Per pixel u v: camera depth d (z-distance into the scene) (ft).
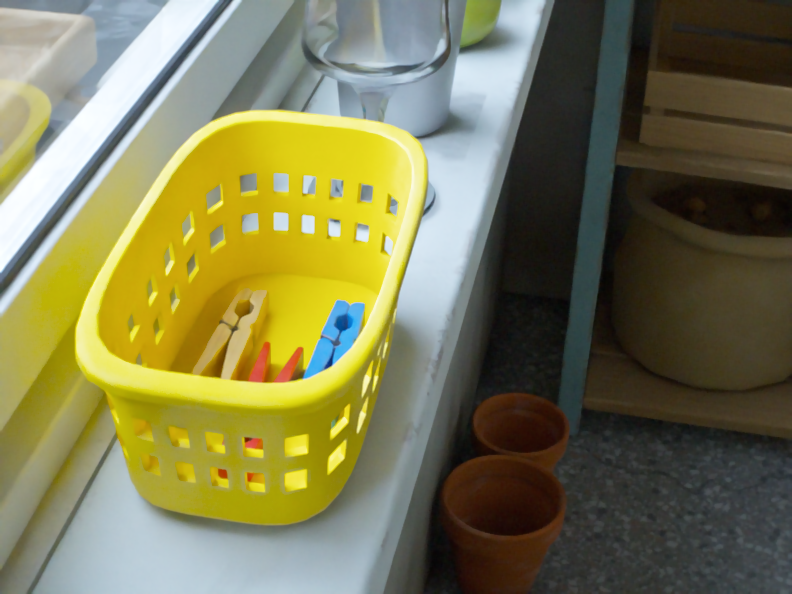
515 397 6.329
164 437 1.532
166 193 1.793
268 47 2.568
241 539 1.626
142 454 1.575
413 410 1.834
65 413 1.701
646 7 6.675
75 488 1.685
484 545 5.494
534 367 7.160
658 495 6.389
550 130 7.136
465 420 6.636
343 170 1.960
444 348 1.969
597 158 5.902
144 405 1.504
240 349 1.853
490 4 2.705
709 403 6.580
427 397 1.868
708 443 6.704
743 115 5.746
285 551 1.613
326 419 1.524
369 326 1.551
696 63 6.594
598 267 6.187
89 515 1.648
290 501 1.585
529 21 2.892
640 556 6.059
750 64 6.588
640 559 6.043
